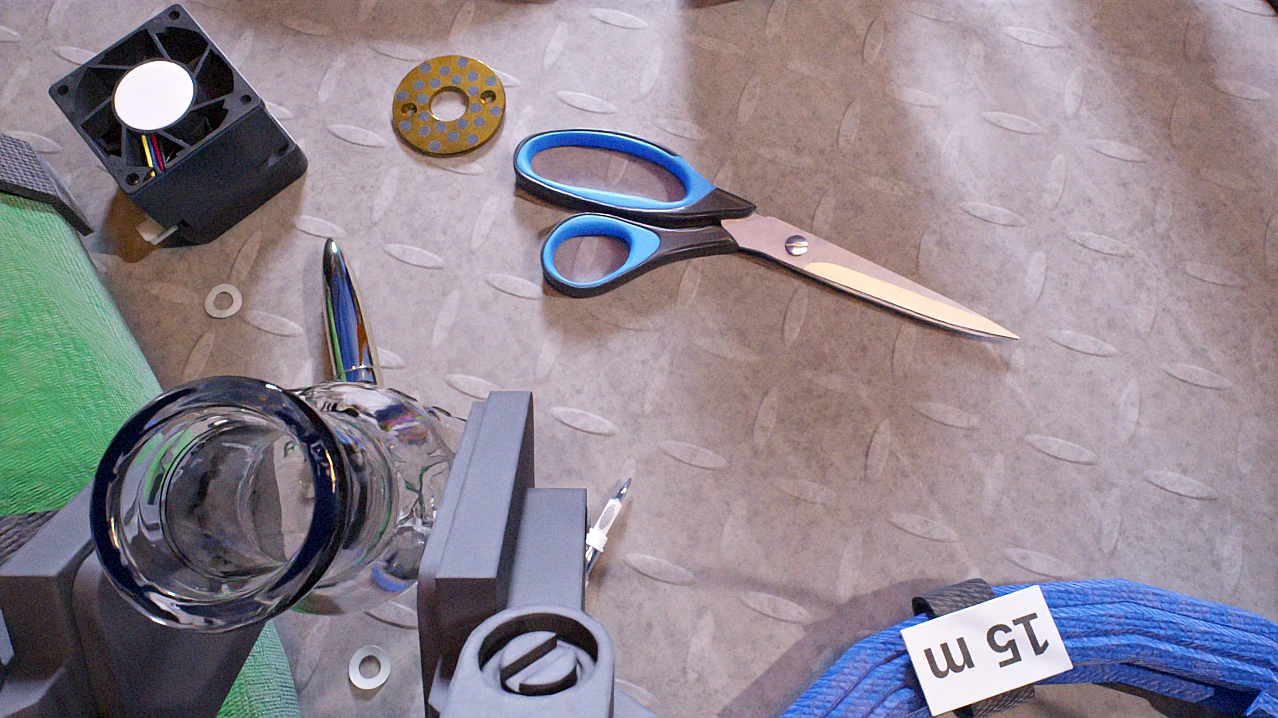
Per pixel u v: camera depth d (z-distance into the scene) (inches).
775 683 12.66
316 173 15.08
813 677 12.68
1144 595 12.14
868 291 14.05
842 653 12.76
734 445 13.65
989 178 14.87
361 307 13.81
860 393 13.85
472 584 2.92
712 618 12.93
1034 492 13.38
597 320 14.26
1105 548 13.13
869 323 14.18
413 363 14.10
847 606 12.95
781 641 12.82
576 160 15.08
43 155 15.25
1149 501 13.31
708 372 13.98
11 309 11.09
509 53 15.70
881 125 15.18
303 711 12.65
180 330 14.31
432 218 14.81
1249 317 14.11
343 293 13.72
